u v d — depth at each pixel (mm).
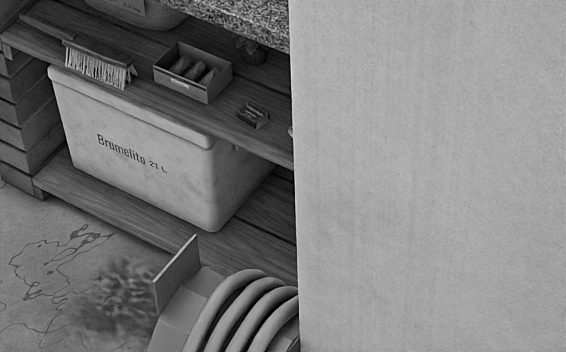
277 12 2213
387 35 1068
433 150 1125
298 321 1455
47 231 3052
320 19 1100
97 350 2815
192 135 2727
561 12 951
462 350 1283
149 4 2708
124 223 2968
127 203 3010
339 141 1187
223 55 2691
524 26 980
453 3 1006
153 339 1469
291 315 1439
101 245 3018
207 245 2918
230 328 1431
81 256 2997
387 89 1109
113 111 2834
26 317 2880
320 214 1271
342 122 1168
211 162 2772
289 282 2840
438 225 1184
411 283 1260
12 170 3099
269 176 3054
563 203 1076
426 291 1255
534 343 1213
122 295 2917
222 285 1455
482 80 1040
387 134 1145
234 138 2531
